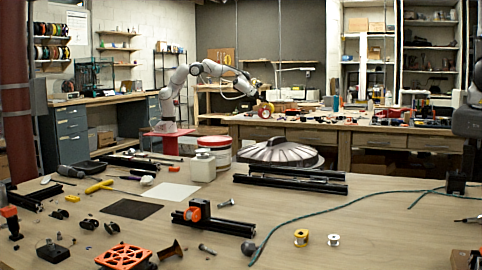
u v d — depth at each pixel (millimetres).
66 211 629
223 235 575
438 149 2325
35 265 450
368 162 2899
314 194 763
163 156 1133
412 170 2873
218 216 654
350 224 604
